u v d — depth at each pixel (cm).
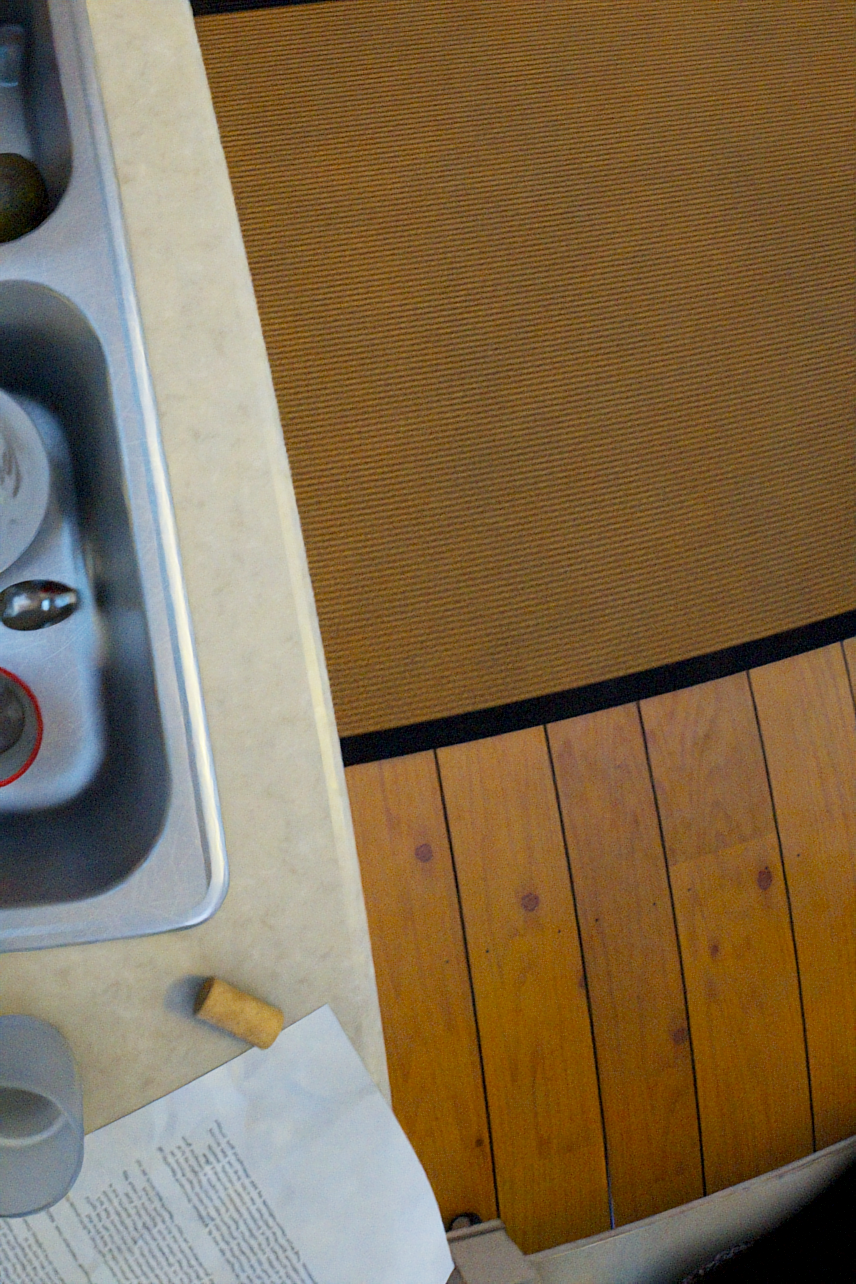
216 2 179.3
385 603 142.0
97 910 53.2
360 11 177.2
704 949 120.1
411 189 164.7
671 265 157.3
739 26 172.7
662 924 122.3
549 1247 106.1
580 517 144.2
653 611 138.3
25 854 64.2
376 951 125.1
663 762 130.8
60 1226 46.7
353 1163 47.0
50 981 52.2
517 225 161.4
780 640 134.7
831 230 157.5
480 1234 100.5
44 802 72.2
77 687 75.3
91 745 73.6
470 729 134.7
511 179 164.3
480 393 152.1
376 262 160.6
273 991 51.2
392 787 133.2
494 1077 116.8
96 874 57.0
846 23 171.9
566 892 125.6
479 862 128.3
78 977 52.2
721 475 144.6
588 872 126.2
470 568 142.8
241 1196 46.8
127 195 69.2
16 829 70.3
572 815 129.4
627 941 122.0
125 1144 48.4
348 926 52.2
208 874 53.5
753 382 149.3
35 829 69.9
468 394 152.1
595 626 138.3
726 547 140.6
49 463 75.7
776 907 121.0
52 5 74.5
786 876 122.4
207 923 52.9
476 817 130.7
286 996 51.0
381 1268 44.3
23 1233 46.7
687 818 127.4
